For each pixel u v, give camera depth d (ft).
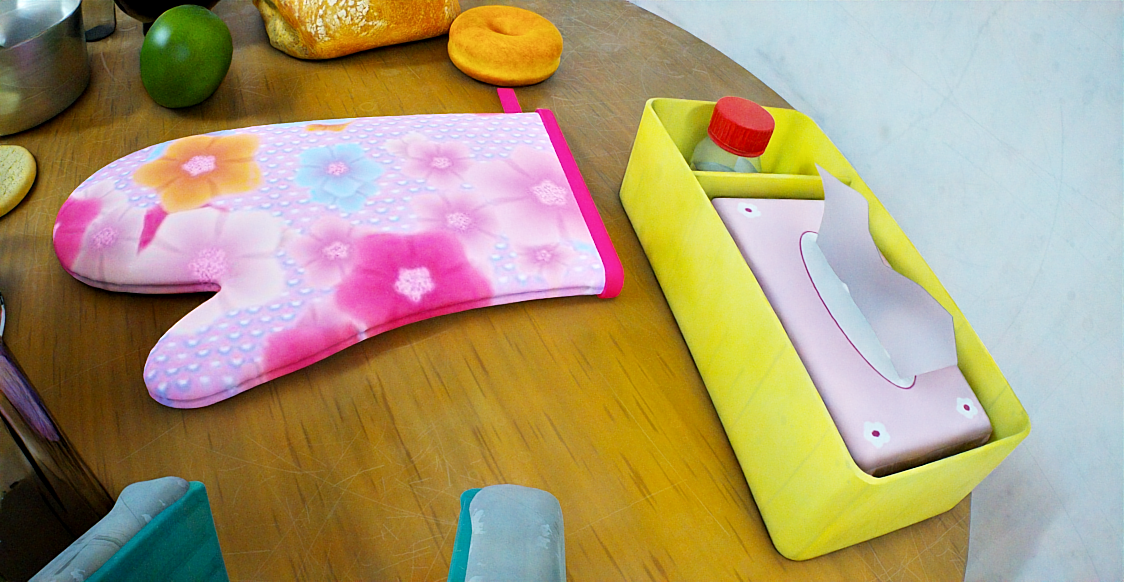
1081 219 1.325
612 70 1.953
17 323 0.958
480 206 1.280
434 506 0.926
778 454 0.948
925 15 1.595
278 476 0.904
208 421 0.937
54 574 0.195
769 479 0.969
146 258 1.043
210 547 0.290
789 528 0.916
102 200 1.105
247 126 1.464
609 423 1.085
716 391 1.119
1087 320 1.350
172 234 1.082
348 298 1.072
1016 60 1.389
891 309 0.987
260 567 0.803
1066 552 1.440
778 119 1.462
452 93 1.701
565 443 1.043
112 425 0.886
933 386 0.963
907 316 0.960
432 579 0.848
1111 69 1.159
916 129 1.724
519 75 1.716
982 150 1.549
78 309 1.015
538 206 1.319
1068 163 1.328
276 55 1.711
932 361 0.899
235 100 1.531
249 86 1.583
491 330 1.177
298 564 0.820
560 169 1.427
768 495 0.970
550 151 1.466
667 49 2.144
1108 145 1.216
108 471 0.833
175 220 1.102
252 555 0.811
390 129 1.400
